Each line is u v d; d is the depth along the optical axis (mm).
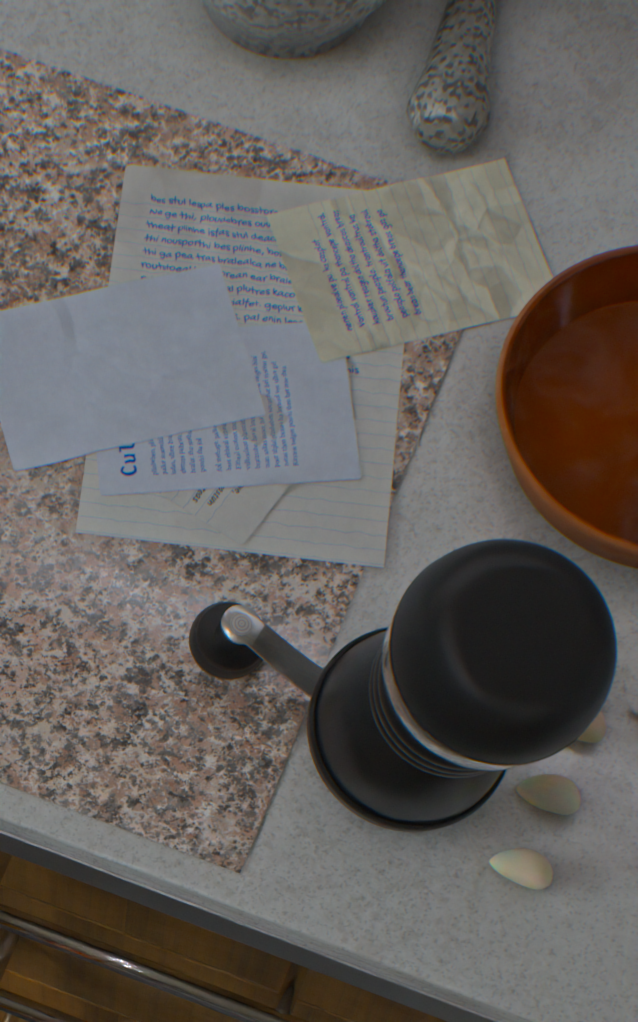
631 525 1188
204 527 1192
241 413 1210
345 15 1223
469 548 995
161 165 1258
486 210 1251
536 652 981
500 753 993
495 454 1208
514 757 996
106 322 1226
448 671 977
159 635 1174
